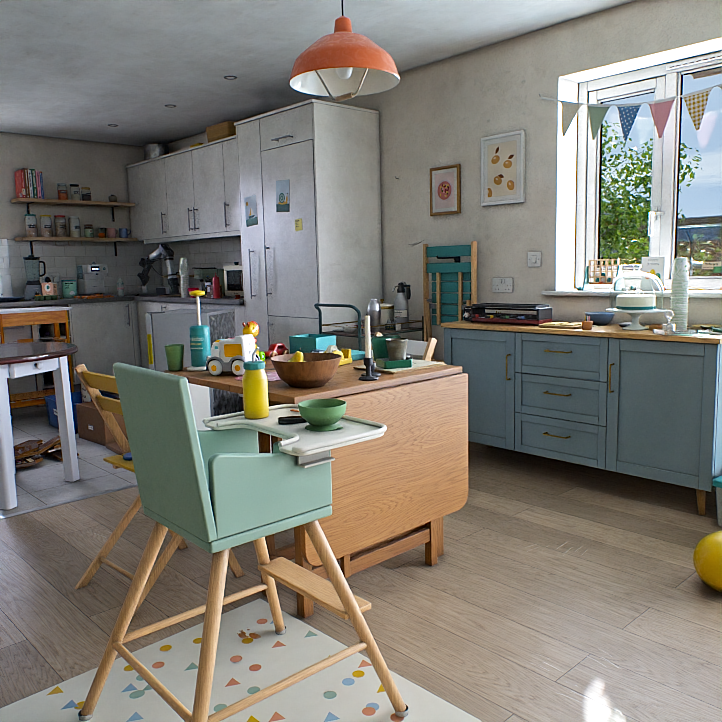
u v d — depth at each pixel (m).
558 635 2.113
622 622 2.180
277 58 4.200
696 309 3.361
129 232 7.018
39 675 1.972
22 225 6.324
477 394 3.859
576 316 3.835
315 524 1.663
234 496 1.491
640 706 1.768
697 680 1.871
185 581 2.546
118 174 6.891
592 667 1.943
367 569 2.607
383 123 4.737
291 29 3.696
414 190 4.600
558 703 1.788
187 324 4.593
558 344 3.448
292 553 2.472
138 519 3.196
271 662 2.002
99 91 4.858
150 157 6.671
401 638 2.119
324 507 1.664
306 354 2.388
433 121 4.417
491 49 4.042
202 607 1.910
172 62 4.226
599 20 3.552
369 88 2.486
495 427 3.794
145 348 6.497
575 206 3.979
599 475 3.674
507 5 3.430
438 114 4.382
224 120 5.905
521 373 3.623
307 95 5.121
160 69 4.366
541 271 3.965
